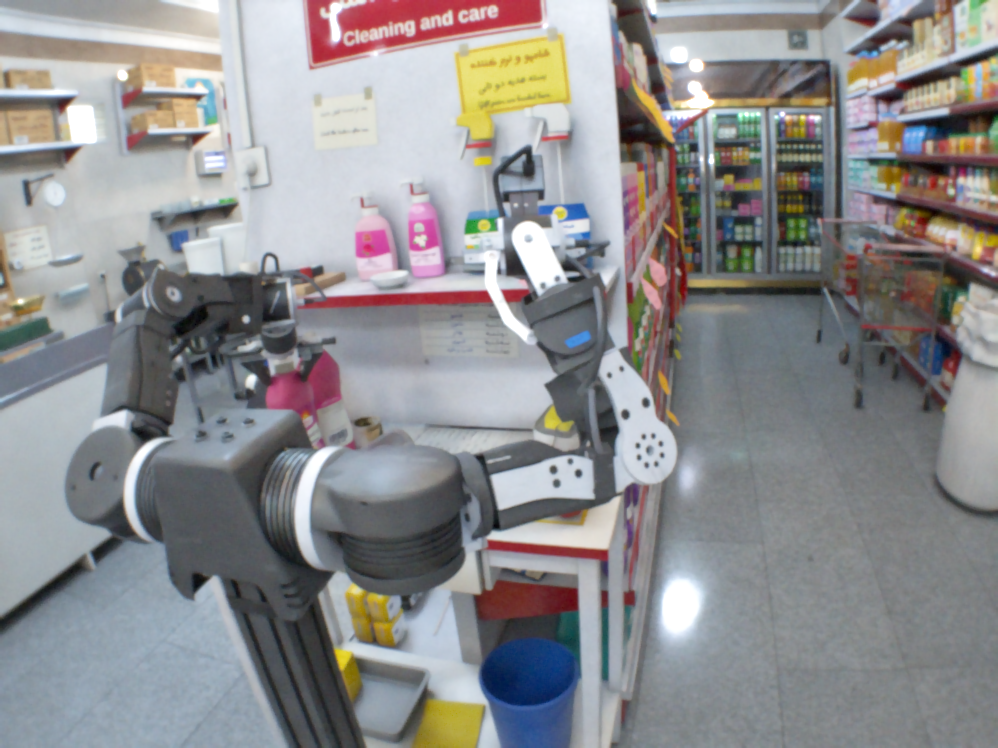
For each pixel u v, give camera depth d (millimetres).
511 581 1456
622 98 1228
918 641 1606
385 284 1051
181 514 469
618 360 535
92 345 2378
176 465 450
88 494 504
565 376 541
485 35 1025
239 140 1233
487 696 1136
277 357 927
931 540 2065
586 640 951
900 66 3439
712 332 5031
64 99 3810
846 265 3794
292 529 450
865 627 1719
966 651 1515
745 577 2063
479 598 1502
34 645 1862
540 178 573
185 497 460
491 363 1245
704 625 1863
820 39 5721
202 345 5076
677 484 2744
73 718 1549
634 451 525
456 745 1268
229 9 1133
